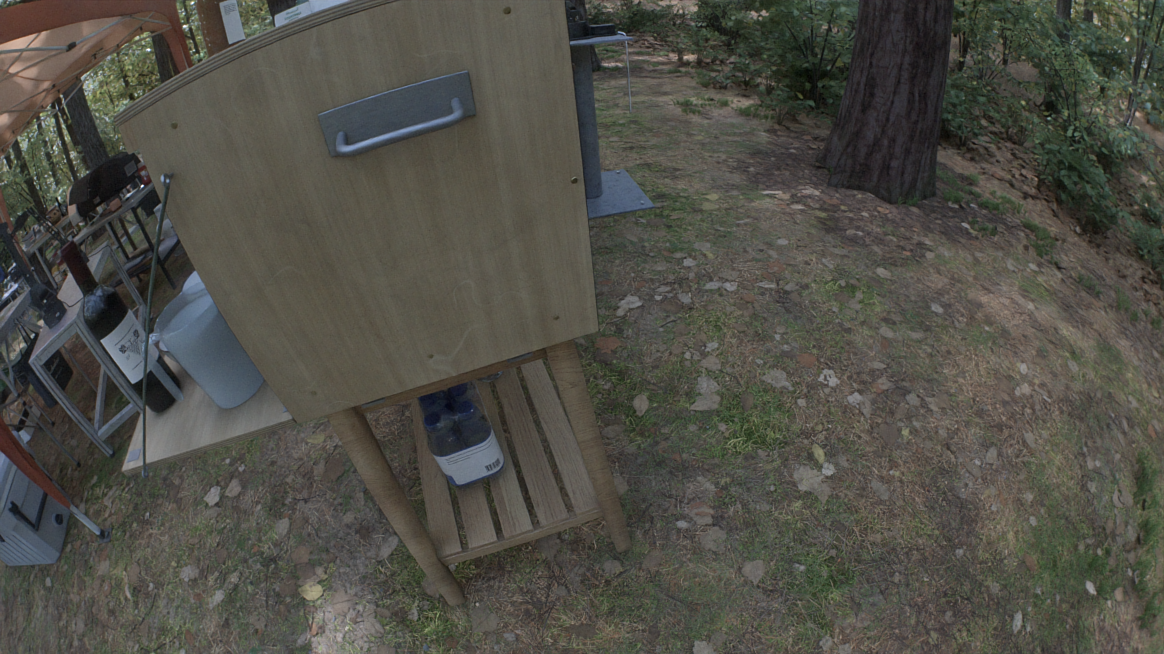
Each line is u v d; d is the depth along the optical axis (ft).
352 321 1.430
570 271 1.623
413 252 1.367
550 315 1.715
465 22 1.002
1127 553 1.765
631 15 29.239
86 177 5.551
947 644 2.151
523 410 3.523
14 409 5.037
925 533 2.920
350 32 0.908
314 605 2.992
